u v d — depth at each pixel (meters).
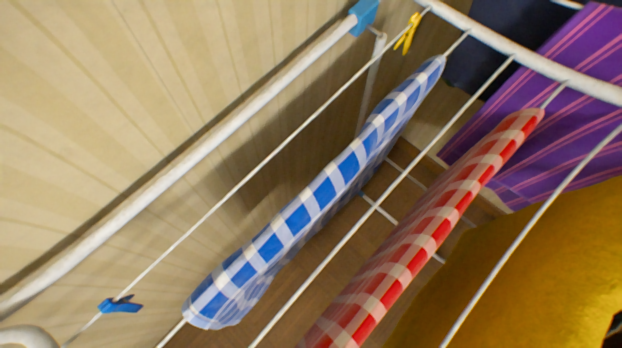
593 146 0.534
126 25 0.277
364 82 0.891
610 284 0.347
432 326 0.532
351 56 0.695
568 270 0.369
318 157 1.062
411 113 0.529
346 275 1.210
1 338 0.322
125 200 0.435
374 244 1.250
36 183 0.318
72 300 0.510
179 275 0.800
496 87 0.643
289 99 0.603
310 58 0.459
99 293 0.557
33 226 0.353
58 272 0.357
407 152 1.381
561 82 0.451
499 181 0.717
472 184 0.388
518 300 0.388
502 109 0.590
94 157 0.346
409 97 0.438
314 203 0.386
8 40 0.233
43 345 0.318
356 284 0.487
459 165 0.512
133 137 0.368
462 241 0.739
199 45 0.350
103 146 0.345
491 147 0.418
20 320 0.455
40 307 0.464
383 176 1.352
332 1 0.493
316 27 0.507
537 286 0.379
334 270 1.216
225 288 0.352
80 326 0.589
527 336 0.348
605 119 0.504
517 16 0.539
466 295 0.504
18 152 0.286
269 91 0.438
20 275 0.393
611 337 1.089
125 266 0.560
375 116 0.425
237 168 0.633
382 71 0.953
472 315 0.445
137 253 0.560
